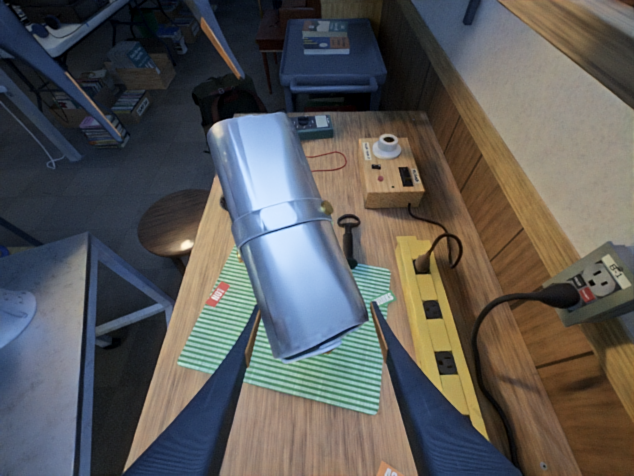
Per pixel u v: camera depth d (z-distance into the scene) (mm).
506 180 504
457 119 687
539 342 440
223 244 591
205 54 3267
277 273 172
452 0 702
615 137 321
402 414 120
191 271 552
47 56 161
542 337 433
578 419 374
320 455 383
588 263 309
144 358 1292
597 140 342
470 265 559
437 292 481
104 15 1977
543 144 425
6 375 591
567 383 390
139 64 2666
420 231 610
